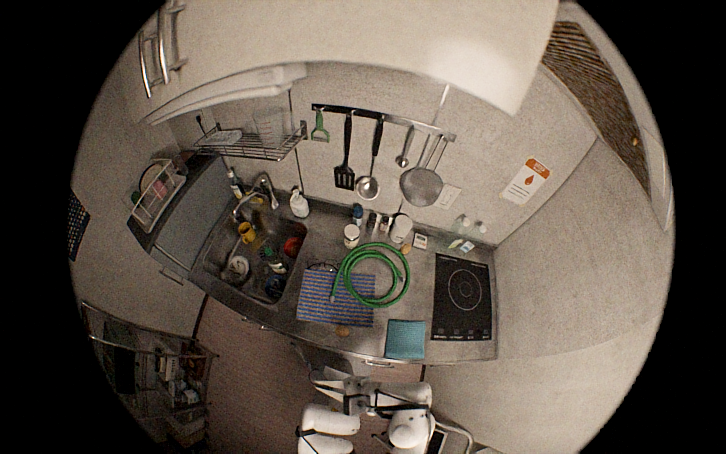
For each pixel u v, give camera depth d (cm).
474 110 35.1
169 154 52.7
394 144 50.7
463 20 5.2
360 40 8.5
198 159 53.8
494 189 54.0
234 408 60.7
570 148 28.0
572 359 16.9
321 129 46.6
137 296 32.4
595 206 23.2
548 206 47.4
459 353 53.0
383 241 77.4
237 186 69.4
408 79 33.4
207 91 13.4
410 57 9.2
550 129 28.2
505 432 19.8
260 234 88.6
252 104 42.3
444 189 59.8
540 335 35.3
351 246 70.0
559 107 21.2
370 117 44.1
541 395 19.5
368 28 7.5
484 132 39.2
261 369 92.2
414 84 34.2
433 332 57.4
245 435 45.6
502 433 20.5
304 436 20.7
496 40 5.5
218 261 67.6
